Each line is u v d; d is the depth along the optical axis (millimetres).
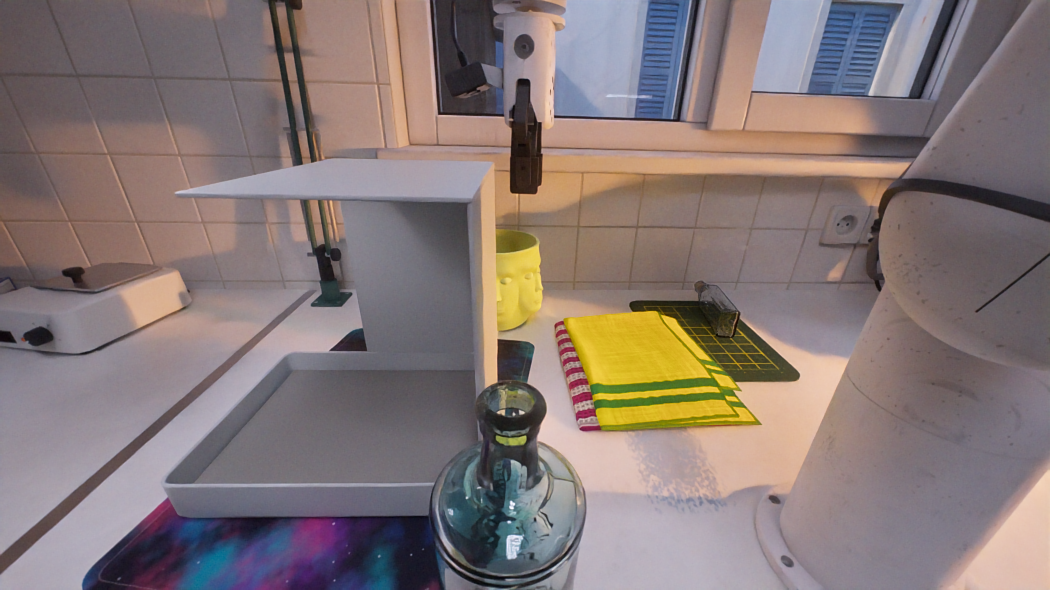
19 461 356
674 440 402
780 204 703
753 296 746
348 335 575
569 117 717
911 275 144
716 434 412
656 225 707
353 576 275
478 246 241
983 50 659
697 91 684
